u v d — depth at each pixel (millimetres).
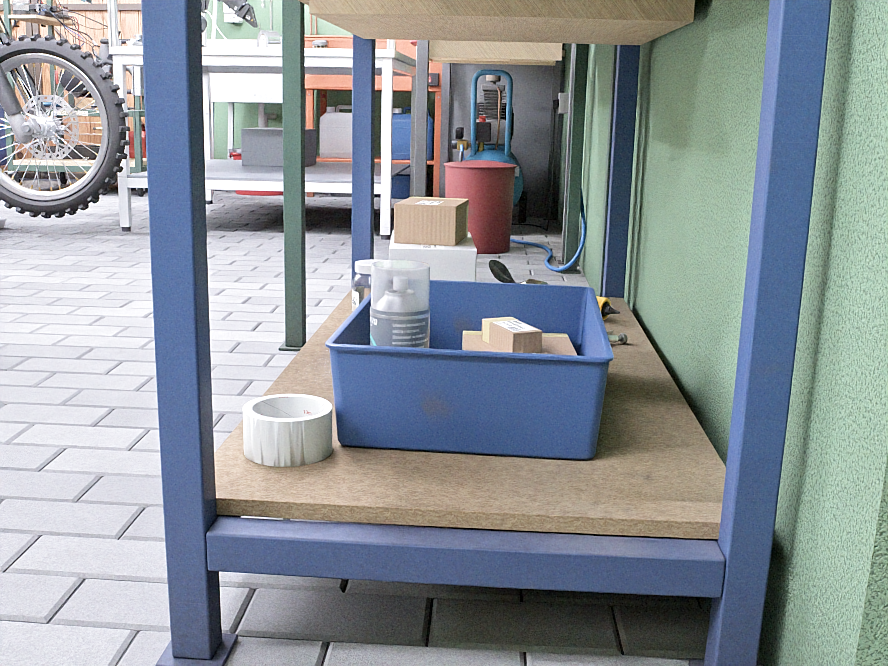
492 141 4022
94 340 2120
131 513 1241
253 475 965
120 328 2238
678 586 854
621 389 1292
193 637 901
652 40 1805
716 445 1171
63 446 1477
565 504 913
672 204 1539
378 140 5844
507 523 894
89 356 1987
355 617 1004
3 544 1141
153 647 937
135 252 3350
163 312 827
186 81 780
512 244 3741
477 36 1698
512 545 865
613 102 1916
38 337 2136
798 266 781
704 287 1276
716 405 1180
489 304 1388
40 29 5942
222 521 899
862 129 724
